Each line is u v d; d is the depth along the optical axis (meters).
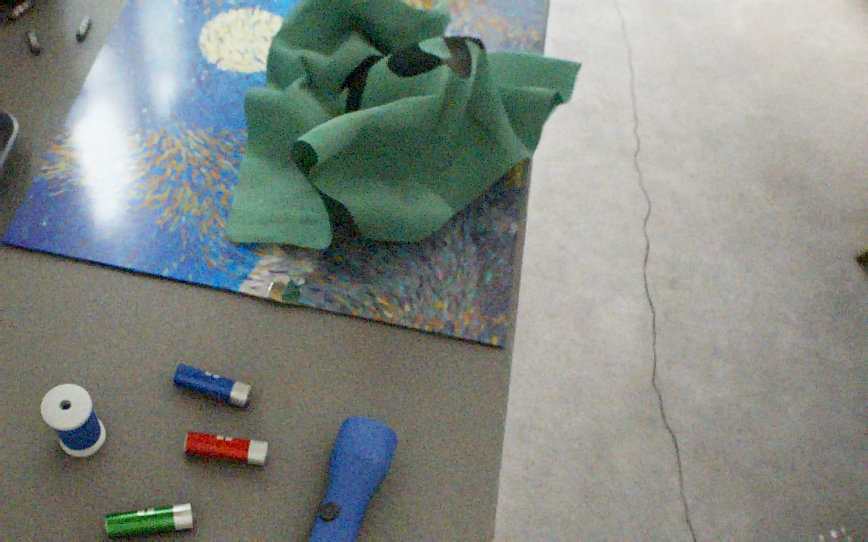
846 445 1.405
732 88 1.863
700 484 1.368
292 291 0.444
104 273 0.457
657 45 1.937
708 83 1.871
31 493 0.390
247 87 0.530
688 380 1.471
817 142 1.776
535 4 0.574
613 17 1.991
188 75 0.536
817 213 1.673
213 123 0.513
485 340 0.431
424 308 0.441
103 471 0.396
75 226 0.470
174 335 0.436
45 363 0.427
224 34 0.557
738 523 1.334
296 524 0.382
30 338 0.435
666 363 1.489
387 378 0.423
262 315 0.443
